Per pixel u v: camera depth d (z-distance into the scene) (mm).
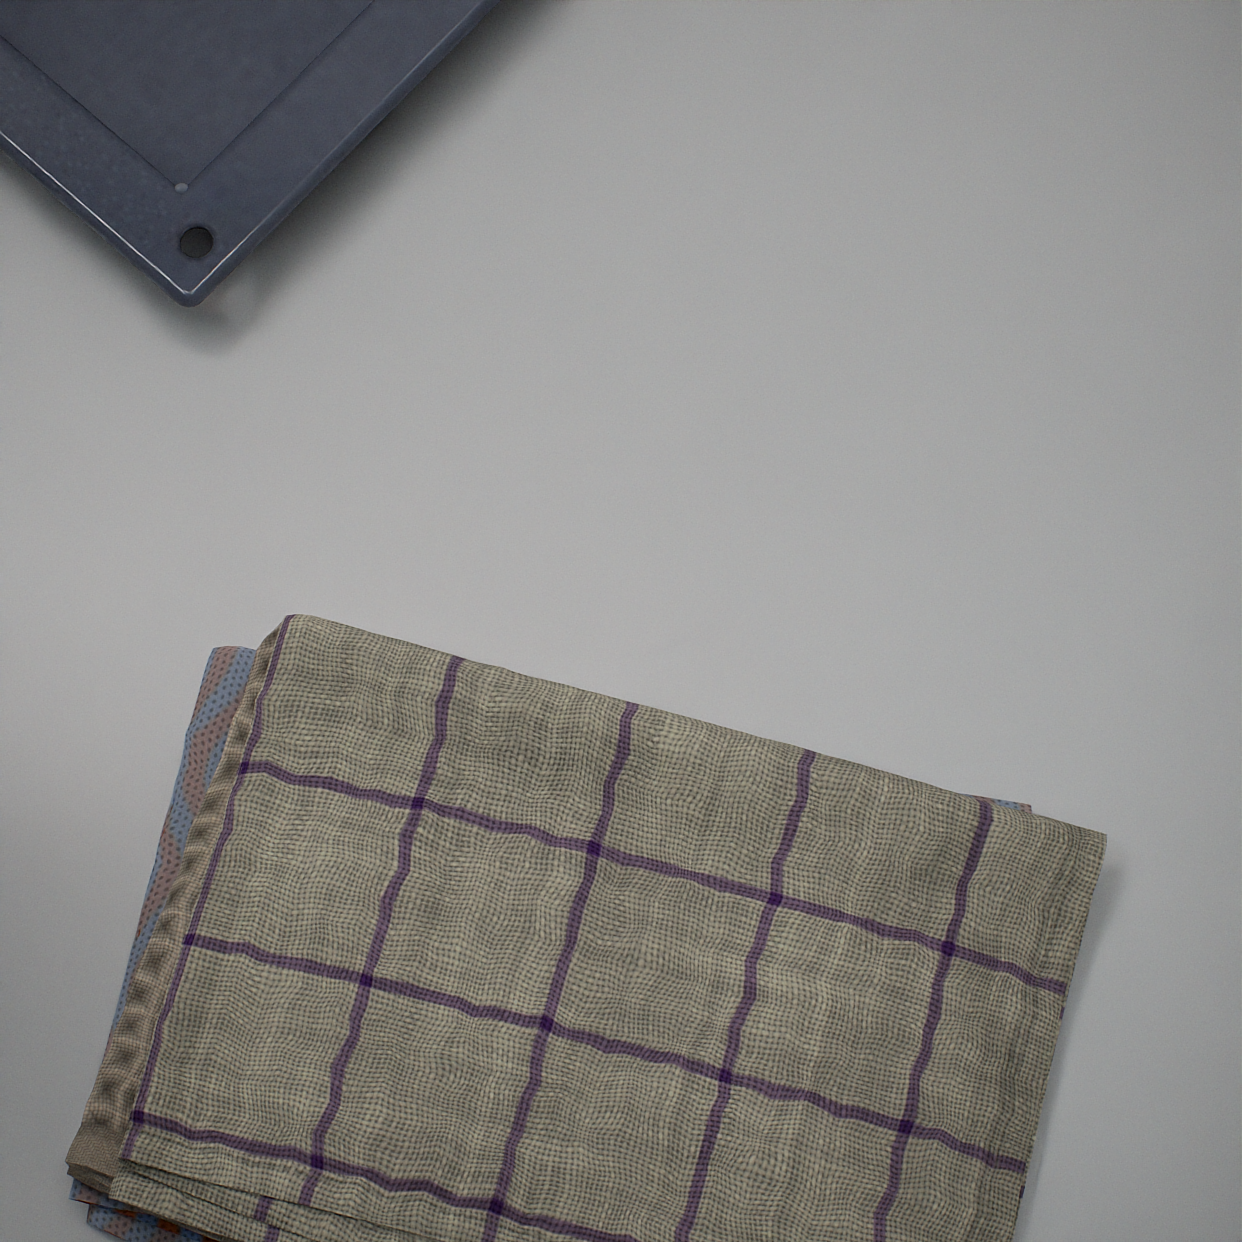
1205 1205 718
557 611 755
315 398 769
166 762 744
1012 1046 717
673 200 784
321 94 768
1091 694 750
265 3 796
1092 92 793
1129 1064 726
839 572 758
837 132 789
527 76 793
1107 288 779
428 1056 706
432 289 777
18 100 766
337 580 756
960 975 714
